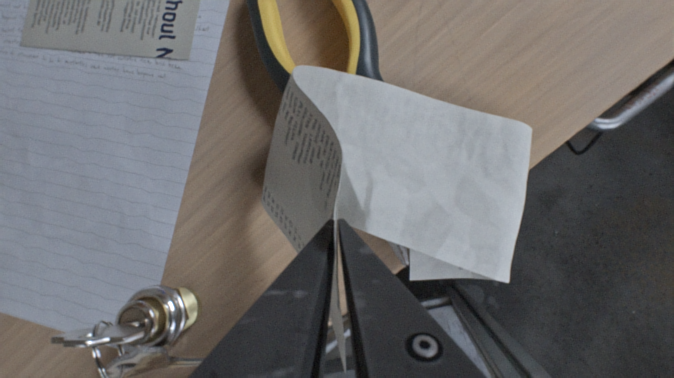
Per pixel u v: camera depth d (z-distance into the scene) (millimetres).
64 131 222
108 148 215
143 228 205
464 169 165
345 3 179
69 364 204
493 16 183
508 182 160
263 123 200
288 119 151
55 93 226
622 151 979
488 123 163
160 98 212
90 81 222
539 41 178
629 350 924
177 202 203
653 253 939
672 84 227
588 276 959
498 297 992
